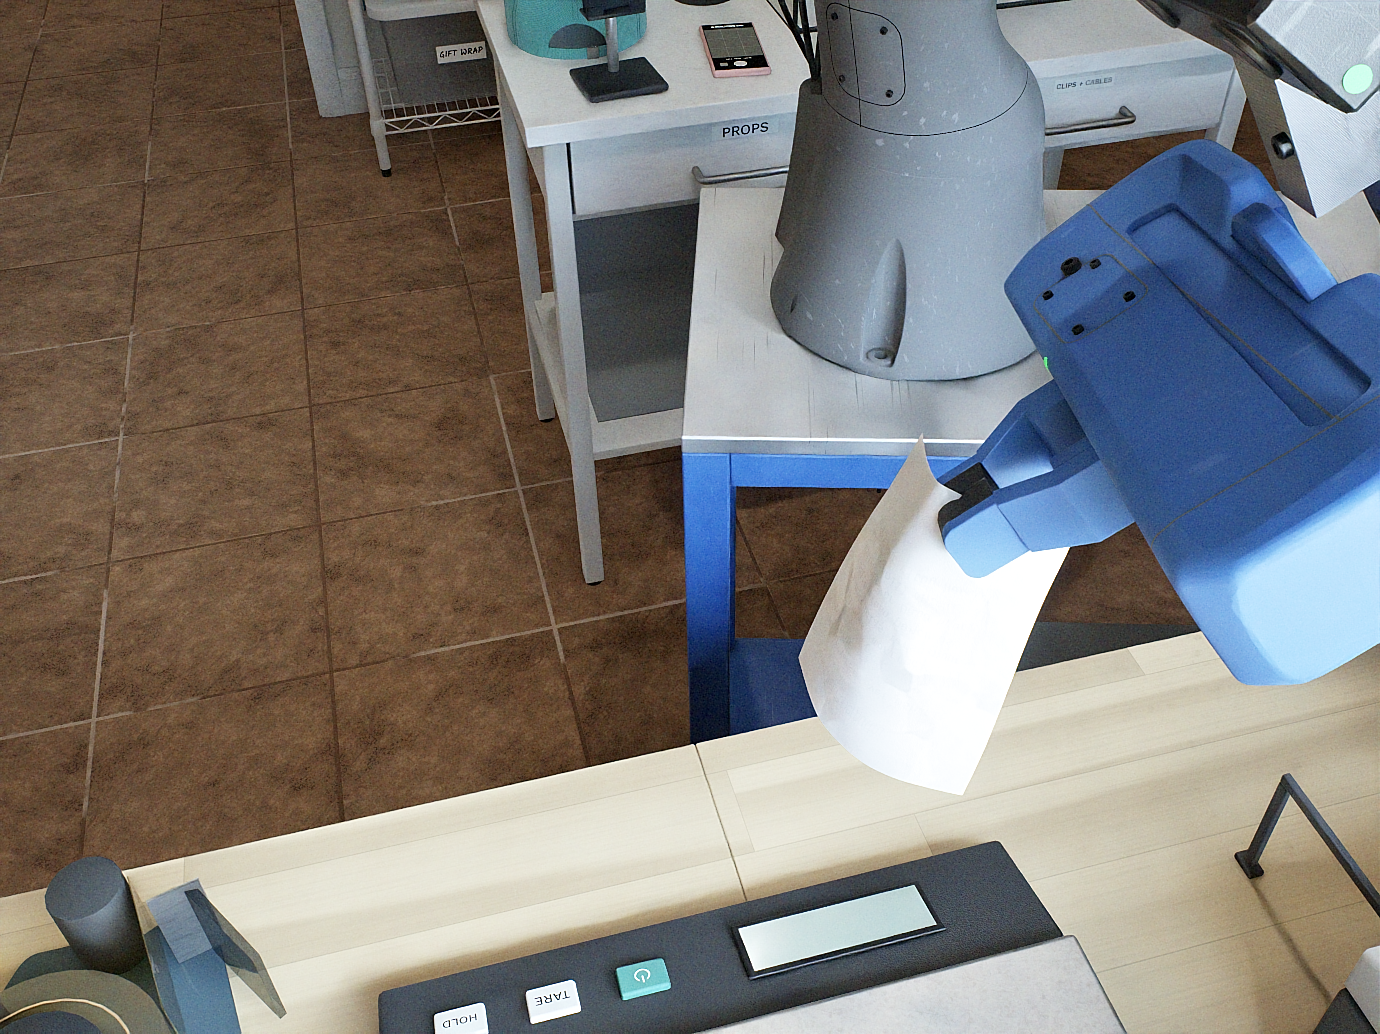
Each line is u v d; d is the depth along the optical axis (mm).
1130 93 1721
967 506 352
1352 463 254
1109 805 671
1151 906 628
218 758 1823
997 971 556
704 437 985
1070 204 1234
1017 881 610
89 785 1794
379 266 2776
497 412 2395
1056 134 1690
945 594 375
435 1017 564
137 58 3599
